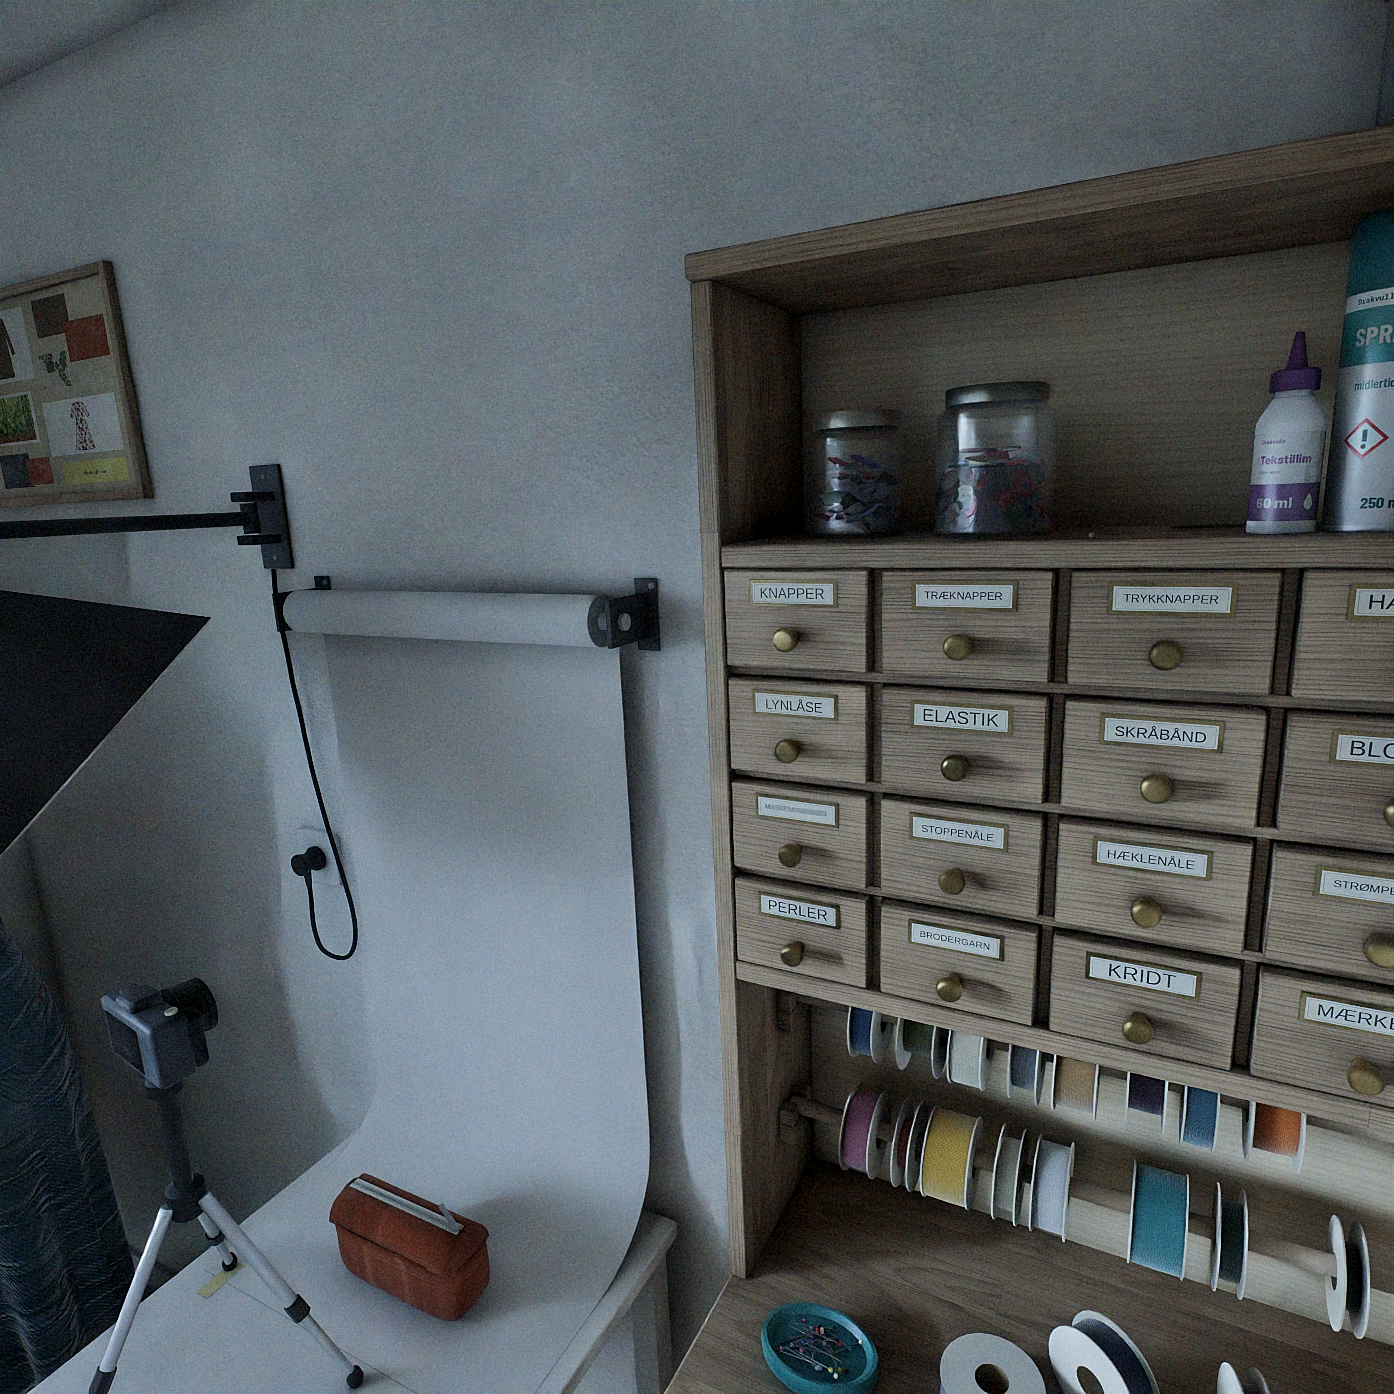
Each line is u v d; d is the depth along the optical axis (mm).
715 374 675
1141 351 696
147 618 947
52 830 1712
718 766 746
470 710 1094
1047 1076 861
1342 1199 761
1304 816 555
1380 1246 755
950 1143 822
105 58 1188
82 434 1381
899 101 753
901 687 665
